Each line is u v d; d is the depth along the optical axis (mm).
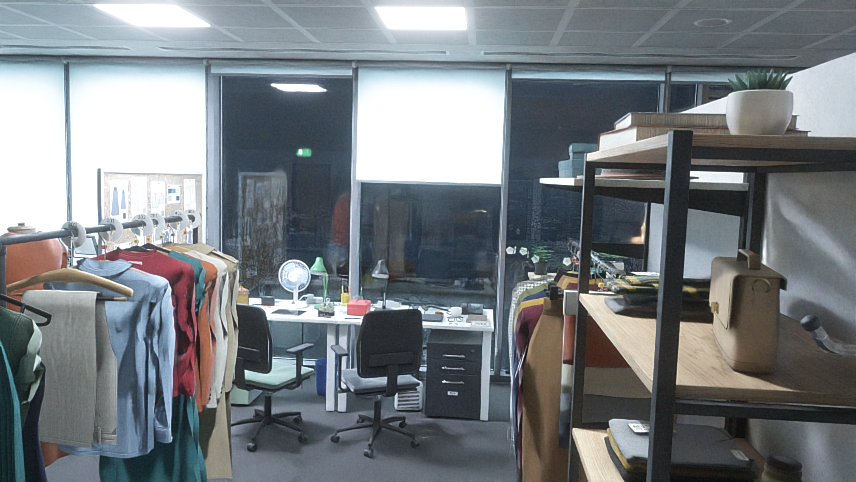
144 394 2314
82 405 2097
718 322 1077
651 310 1334
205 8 4078
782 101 929
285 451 4337
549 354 1923
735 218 1716
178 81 5901
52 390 2101
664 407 865
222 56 5746
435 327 4910
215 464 2971
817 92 1313
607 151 1294
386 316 4223
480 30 4440
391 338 4274
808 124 1345
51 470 3964
